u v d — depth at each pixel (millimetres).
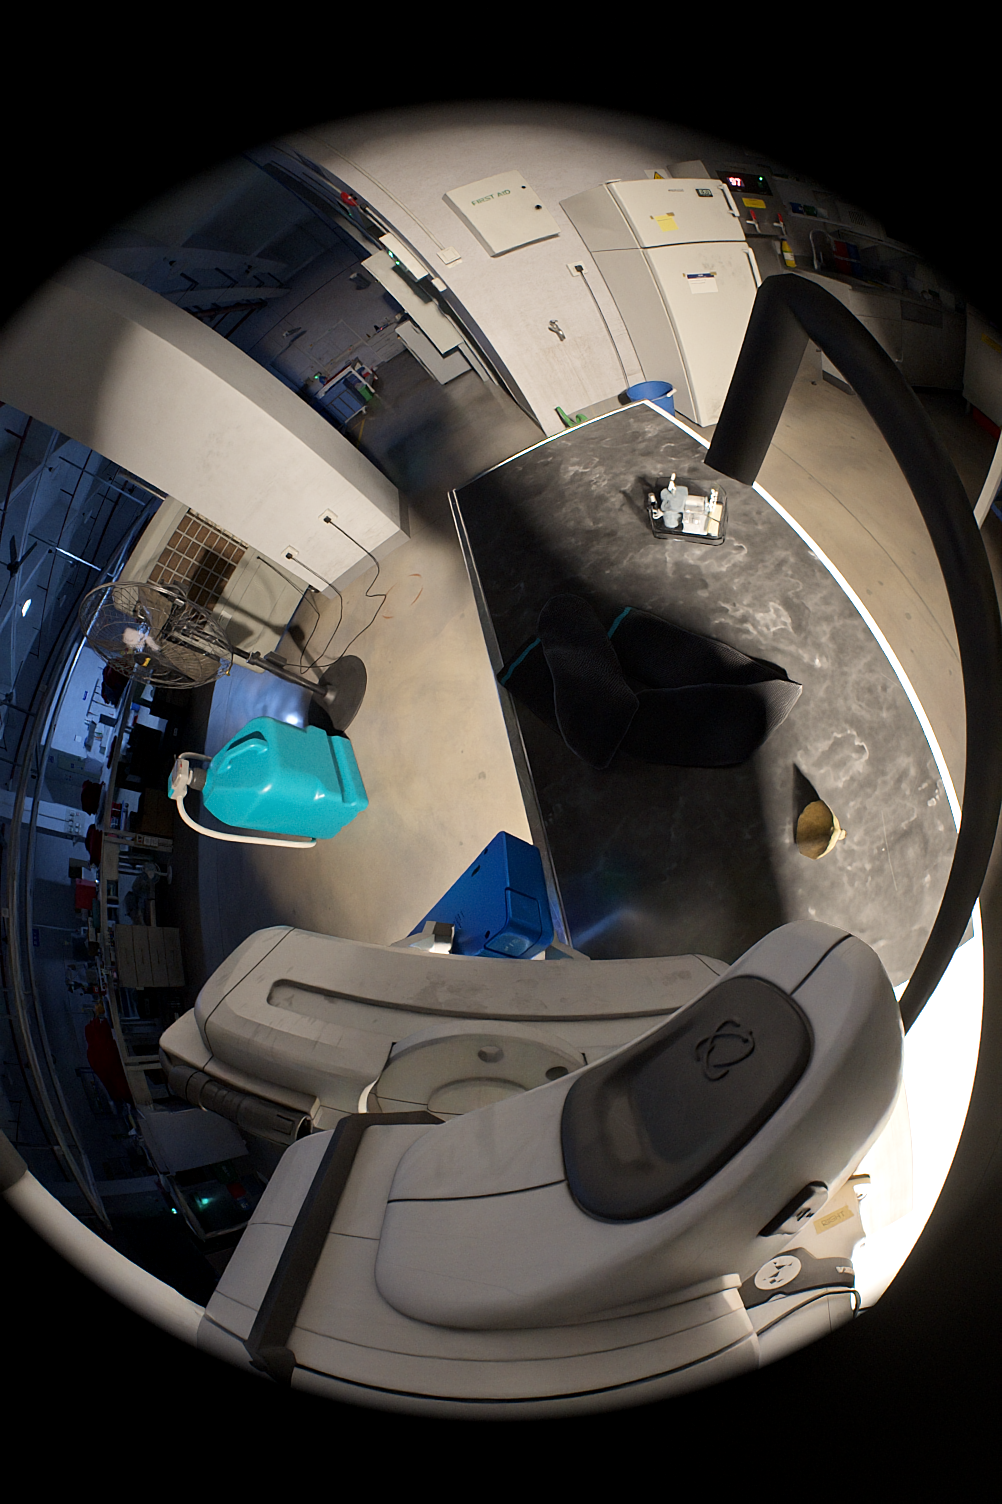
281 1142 51
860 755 226
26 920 1916
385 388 4450
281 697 2459
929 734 189
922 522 711
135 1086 1554
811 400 1024
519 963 135
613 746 318
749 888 253
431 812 1550
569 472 457
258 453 1331
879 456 815
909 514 749
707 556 332
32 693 5447
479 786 1470
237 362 946
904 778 198
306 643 2473
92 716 6175
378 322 4768
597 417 465
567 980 124
